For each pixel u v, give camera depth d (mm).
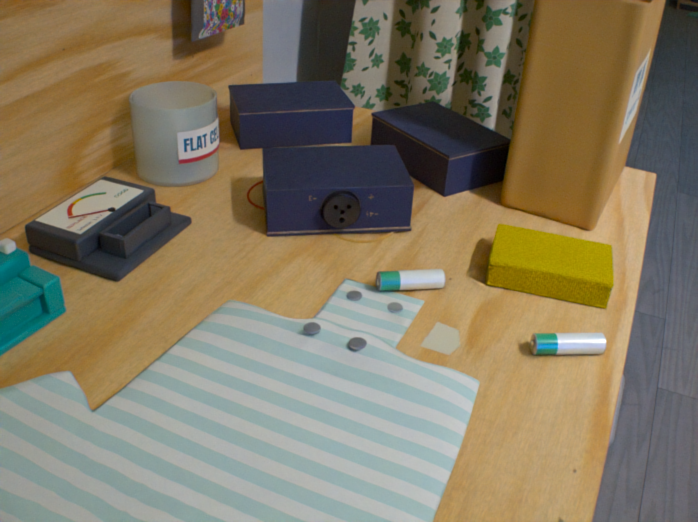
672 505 1344
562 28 546
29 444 366
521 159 614
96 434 378
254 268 536
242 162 694
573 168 594
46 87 558
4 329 436
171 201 619
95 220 531
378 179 576
